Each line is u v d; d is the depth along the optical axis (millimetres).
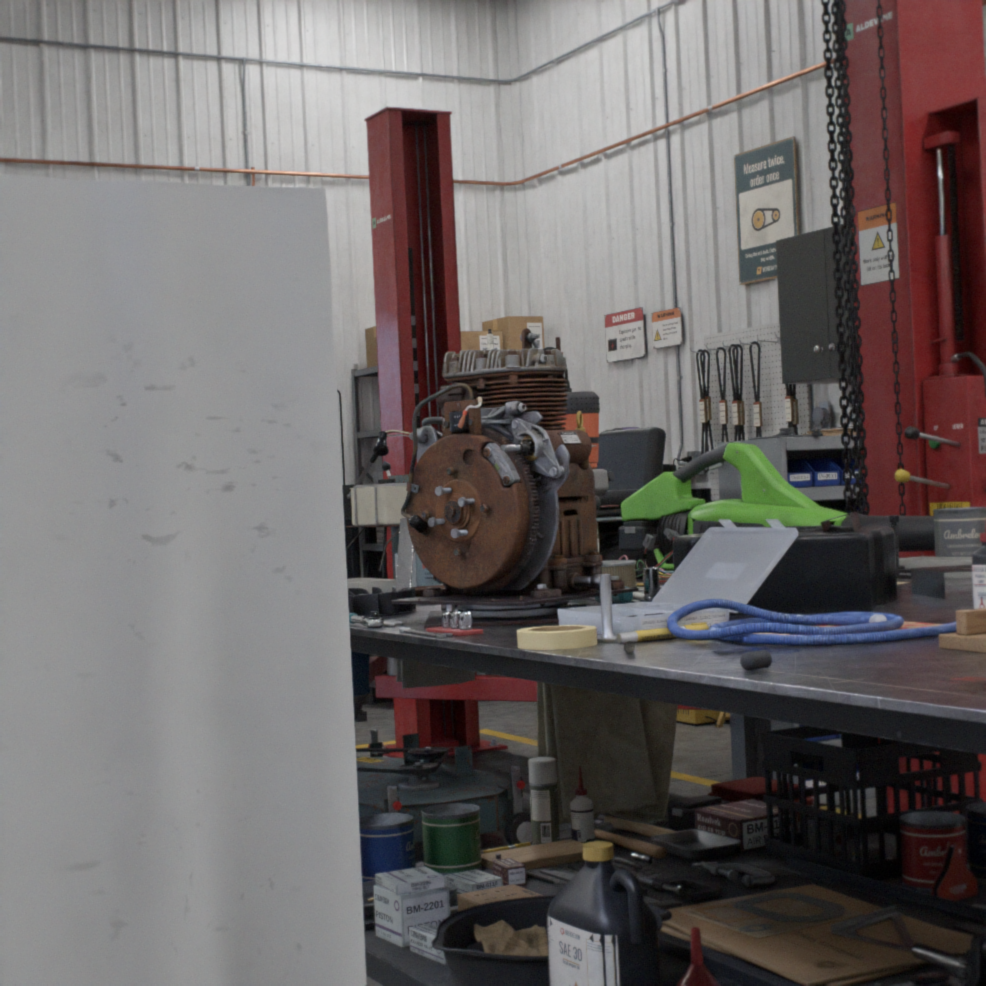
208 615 1283
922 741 1702
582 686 2297
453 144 9148
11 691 1198
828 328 6540
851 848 3592
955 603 2703
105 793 1240
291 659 1300
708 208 7742
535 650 2256
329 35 8804
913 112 4244
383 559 5149
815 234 6583
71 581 1233
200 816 1278
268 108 8632
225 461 1289
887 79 4270
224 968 1291
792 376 6748
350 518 8401
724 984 2697
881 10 4187
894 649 2056
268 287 1303
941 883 3129
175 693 1260
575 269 8818
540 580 2758
